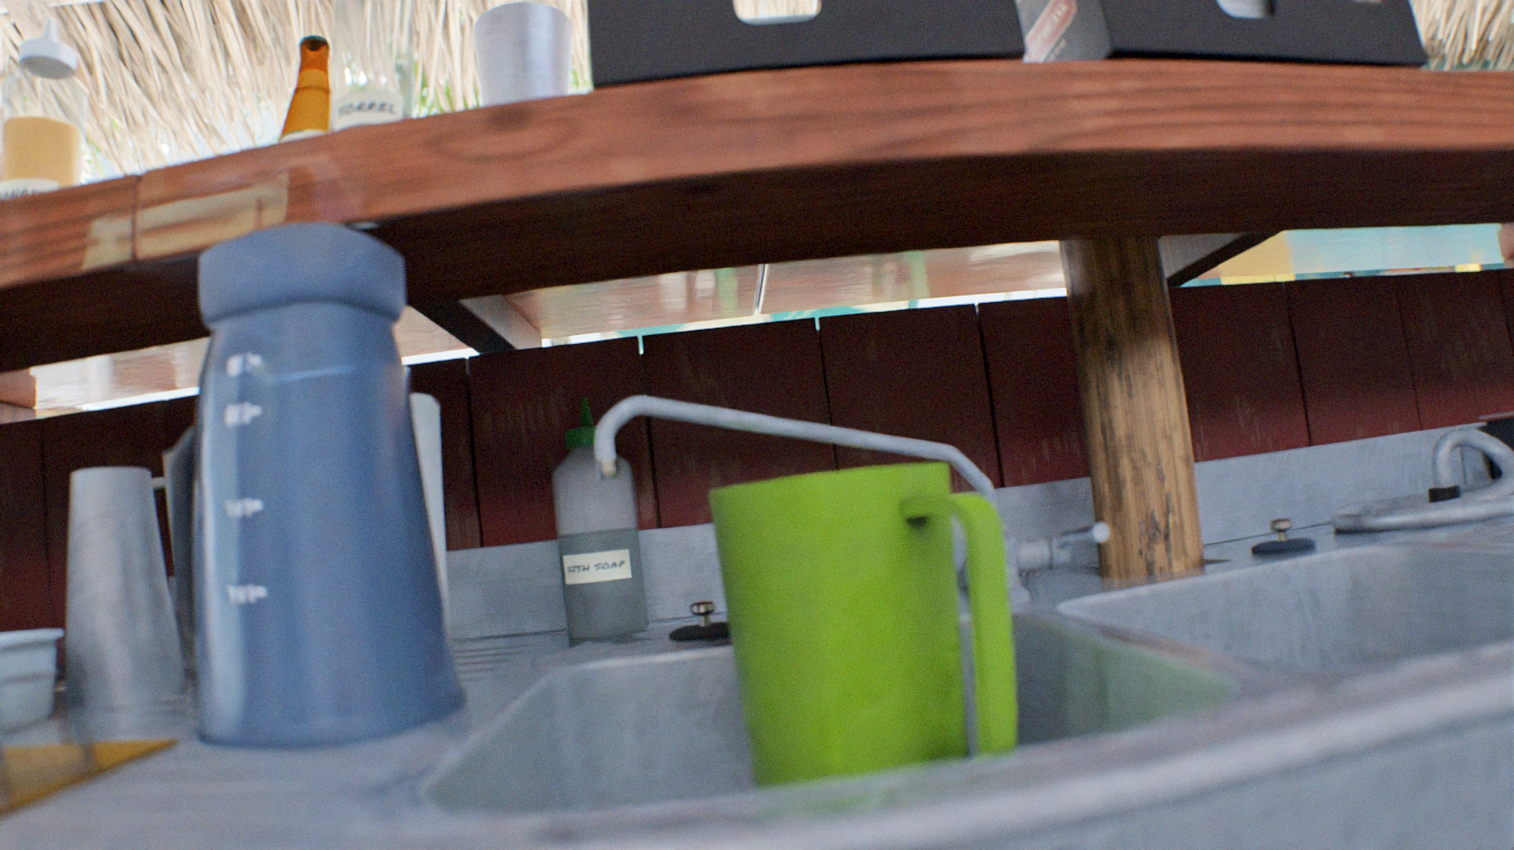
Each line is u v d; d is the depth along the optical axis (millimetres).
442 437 865
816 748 466
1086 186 565
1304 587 626
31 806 290
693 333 885
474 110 473
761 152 477
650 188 499
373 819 266
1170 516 710
